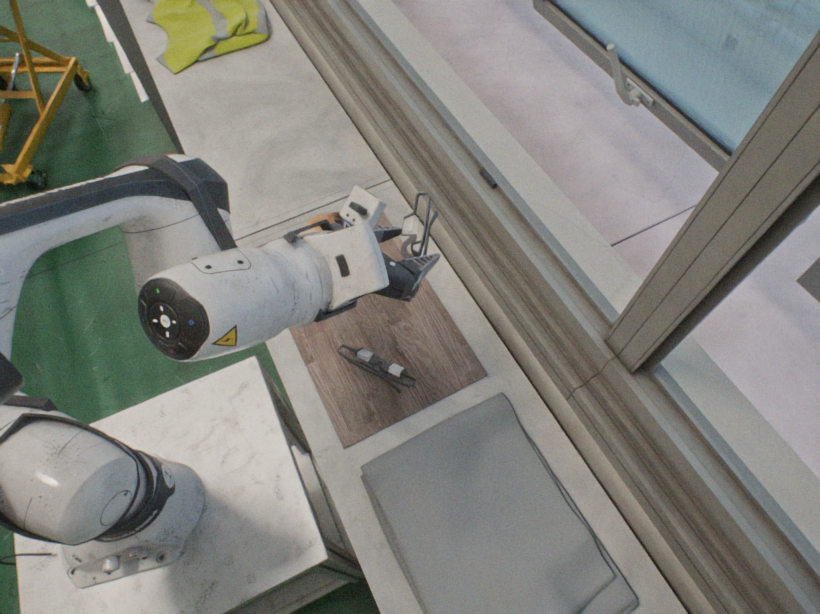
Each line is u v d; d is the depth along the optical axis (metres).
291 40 1.380
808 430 1.140
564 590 0.701
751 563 0.631
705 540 0.675
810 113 0.372
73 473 0.497
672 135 1.610
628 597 0.711
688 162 1.551
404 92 1.026
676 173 1.529
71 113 2.365
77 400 1.671
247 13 1.409
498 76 1.759
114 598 0.776
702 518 0.674
